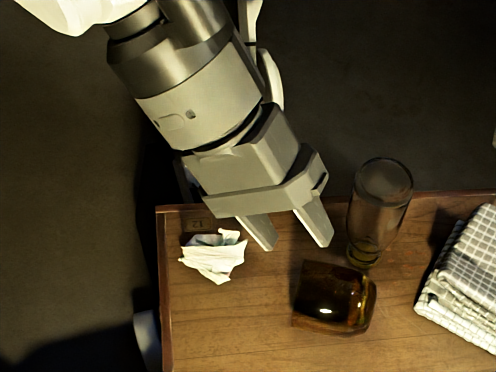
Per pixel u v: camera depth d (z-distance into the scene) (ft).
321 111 5.464
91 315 4.421
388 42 5.918
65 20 0.953
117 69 1.086
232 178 1.341
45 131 4.980
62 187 4.799
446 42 6.029
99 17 1.004
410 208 2.176
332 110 5.486
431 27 6.083
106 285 4.528
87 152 4.957
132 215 4.788
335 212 2.125
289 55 5.674
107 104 5.171
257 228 1.572
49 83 5.173
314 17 5.912
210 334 1.885
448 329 2.006
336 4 6.025
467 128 5.625
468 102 5.754
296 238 2.062
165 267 1.952
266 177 1.297
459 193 2.232
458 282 1.787
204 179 1.381
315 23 5.883
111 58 1.082
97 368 4.275
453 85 5.813
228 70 1.111
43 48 5.310
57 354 4.275
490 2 6.351
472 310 1.842
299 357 1.896
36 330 4.321
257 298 1.955
